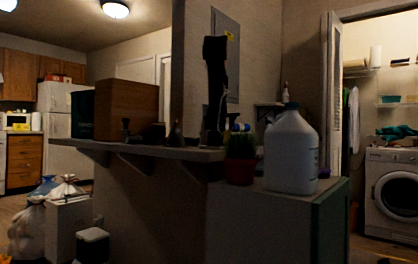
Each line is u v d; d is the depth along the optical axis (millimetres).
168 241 1384
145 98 1468
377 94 3037
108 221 1730
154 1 2932
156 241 1441
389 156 2345
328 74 2092
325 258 724
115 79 1325
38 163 3868
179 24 1519
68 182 2534
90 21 3523
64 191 2428
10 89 3813
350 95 2703
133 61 4124
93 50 4863
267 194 715
